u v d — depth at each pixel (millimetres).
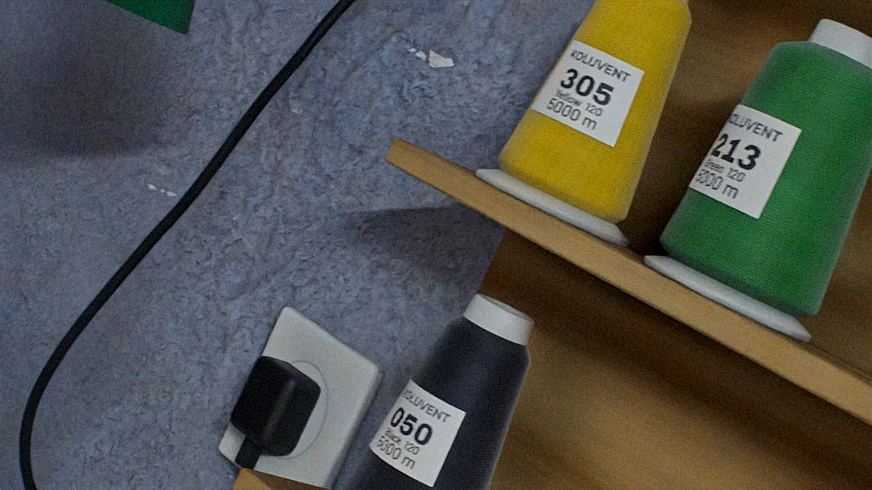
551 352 899
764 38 864
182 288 1115
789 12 858
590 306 890
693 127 877
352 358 993
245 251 1086
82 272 1184
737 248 752
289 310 1036
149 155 1170
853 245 804
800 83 756
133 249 1156
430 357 859
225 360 1073
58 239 1211
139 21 1214
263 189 1090
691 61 888
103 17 1242
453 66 1012
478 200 832
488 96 989
